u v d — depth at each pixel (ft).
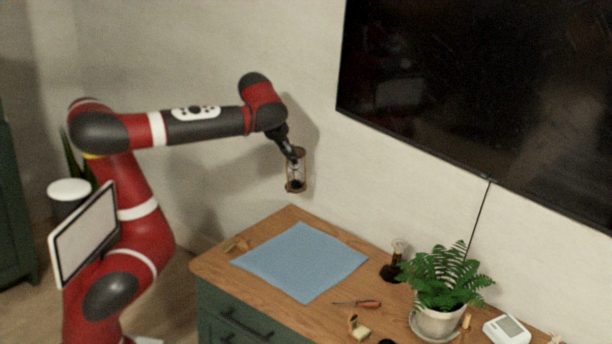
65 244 4.682
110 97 8.136
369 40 5.830
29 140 7.935
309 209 7.426
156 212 5.612
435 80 5.707
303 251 6.737
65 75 8.011
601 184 5.431
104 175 5.249
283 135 6.168
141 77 7.726
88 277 5.097
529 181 5.723
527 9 5.075
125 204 5.389
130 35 7.503
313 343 6.036
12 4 7.114
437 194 6.531
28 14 7.311
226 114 5.182
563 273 6.268
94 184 7.658
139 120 4.799
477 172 5.925
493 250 6.521
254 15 6.586
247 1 6.549
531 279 6.467
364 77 6.024
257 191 7.682
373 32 5.776
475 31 5.345
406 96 5.910
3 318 7.079
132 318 7.507
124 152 4.819
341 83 6.170
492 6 5.189
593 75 5.067
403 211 6.822
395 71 5.848
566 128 5.356
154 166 8.335
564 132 5.379
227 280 6.129
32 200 8.254
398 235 6.996
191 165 8.007
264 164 7.437
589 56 5.018
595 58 5.004
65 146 7.338
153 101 7.813
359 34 5.849
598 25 4.888
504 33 5.242
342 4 6.075
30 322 7.120
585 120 5.253
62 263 4.692
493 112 5.589
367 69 5.972
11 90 7.488
